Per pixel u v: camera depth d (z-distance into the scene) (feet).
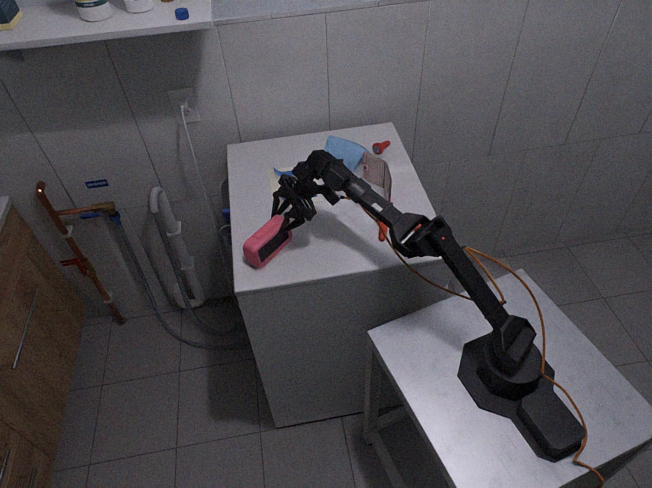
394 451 5.608
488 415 3.479
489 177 6.342
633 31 5.142
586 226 7.460
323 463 5.554
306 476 5.468
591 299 6.899
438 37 4.811
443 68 5.069
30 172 5.140
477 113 5.561
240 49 4.562
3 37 3.652
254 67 4.712
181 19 3.727
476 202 6.648
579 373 3.665
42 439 5.212
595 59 5.313
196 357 6.551
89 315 6.996
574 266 7.309
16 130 4.778
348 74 4.934
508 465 3.248
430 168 6.052
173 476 5.536
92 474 5.597
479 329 3.957
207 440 5.795
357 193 3.519
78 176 5.272
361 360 4.943
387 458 5.135
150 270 6.531
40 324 5.516
